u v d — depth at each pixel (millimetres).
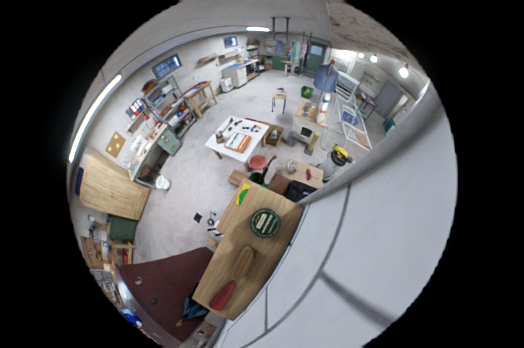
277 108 2609
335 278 58
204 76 2189
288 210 278
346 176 105
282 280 150
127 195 1217
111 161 830
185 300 329
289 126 2350
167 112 1679
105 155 640
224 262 233
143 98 973
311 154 2048
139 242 1422
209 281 208
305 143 2170
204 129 2453
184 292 441
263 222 246
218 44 1570
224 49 1891
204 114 2703
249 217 276
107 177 650
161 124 1633
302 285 93
